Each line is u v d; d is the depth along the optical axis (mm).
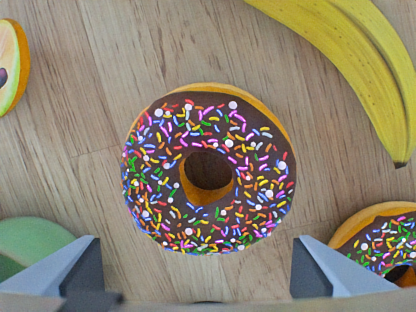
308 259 94
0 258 282
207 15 224
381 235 207
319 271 86
